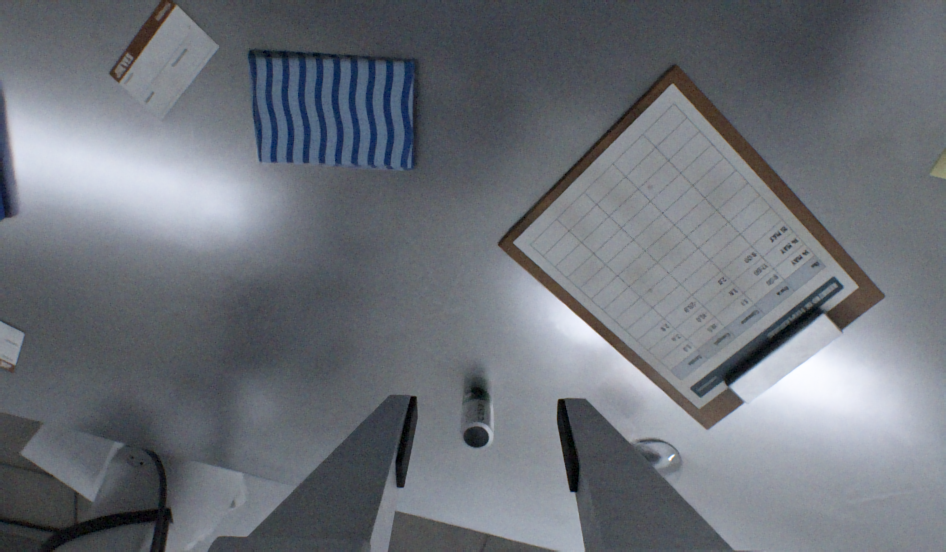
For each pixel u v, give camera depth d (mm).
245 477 785
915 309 442
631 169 406
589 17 375
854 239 424
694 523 125
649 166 405
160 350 489
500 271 446
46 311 480
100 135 420
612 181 410
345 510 130
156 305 472
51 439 776
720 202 413
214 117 411
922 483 505
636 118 394
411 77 373
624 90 391
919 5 364
